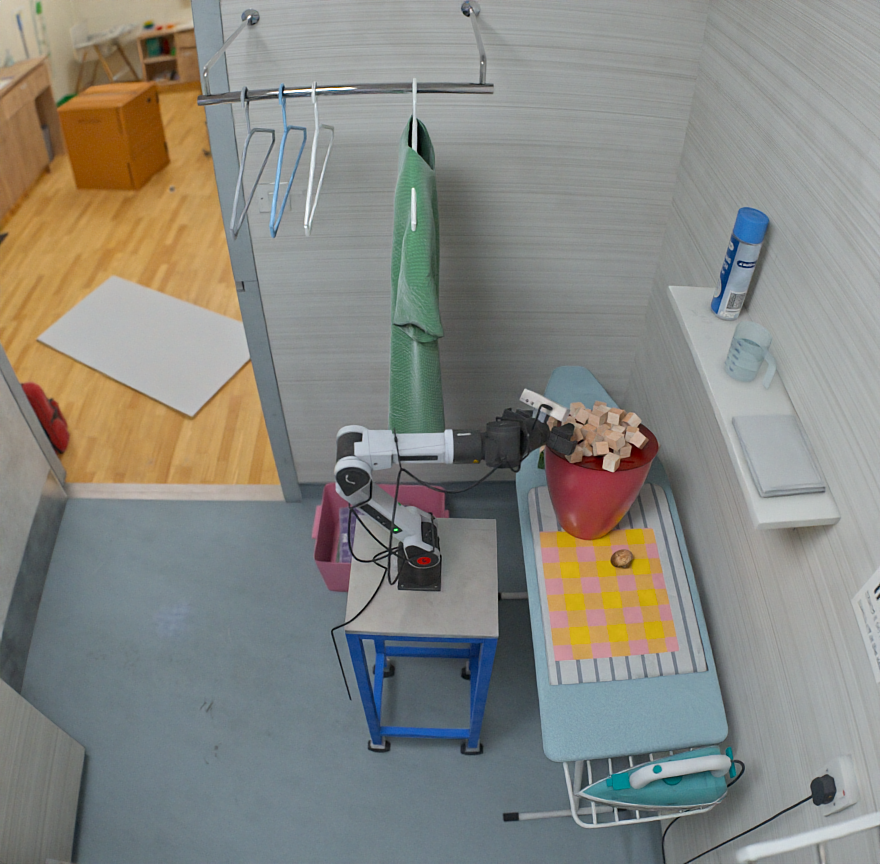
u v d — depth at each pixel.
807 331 1.139
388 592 1.465
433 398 1.502
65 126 4.096
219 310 3.491
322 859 1.806
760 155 1.256
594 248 1.916
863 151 0.901
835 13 0.892
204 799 1.904
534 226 1.860
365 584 1.476
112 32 5.139
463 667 2.211
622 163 1.718
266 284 1.962
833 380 1.058
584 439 1.447
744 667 1.371
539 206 1.814
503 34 1.457
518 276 1.982
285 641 2.306
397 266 1.314
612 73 1.530
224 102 1.158
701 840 1.485
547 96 1.578
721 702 1.305
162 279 3.682
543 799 1.960
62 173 4.695
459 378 2.267
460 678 2.240
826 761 0.996
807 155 1.074
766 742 1.230
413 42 1.466
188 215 4.151
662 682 1.340
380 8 1.397
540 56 1.499
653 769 1.095
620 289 2.023
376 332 2.115
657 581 1.499
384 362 2.205
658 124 1.631
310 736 2.080
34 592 2.280
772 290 1.265
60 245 3.968
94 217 4.187
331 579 2.369
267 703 2.148
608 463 1.365
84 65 5.610
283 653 2.275
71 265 3.806
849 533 1.005
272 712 2.128
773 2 1.087
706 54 1.447
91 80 5.597
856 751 0.911
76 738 1.987
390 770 2.017
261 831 1.852
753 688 1.318
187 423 2.963
